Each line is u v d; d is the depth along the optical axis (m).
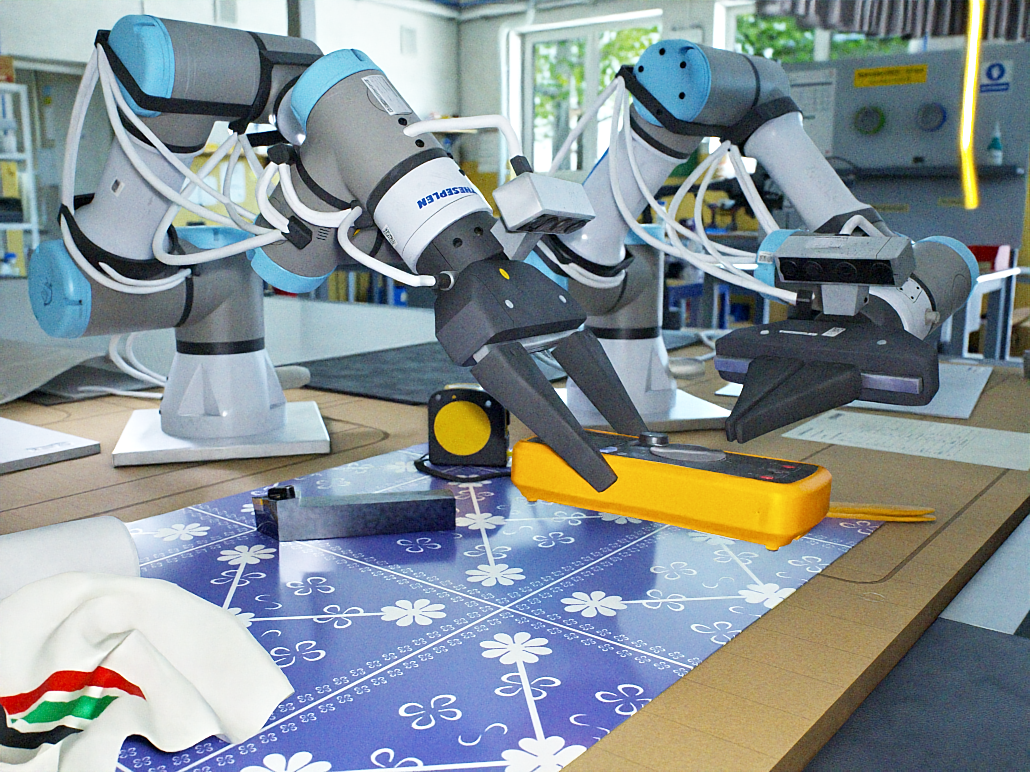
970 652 0.578
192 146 0.810
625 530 0.747
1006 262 3.100
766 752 0.447
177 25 0.760
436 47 9.417
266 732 0.461
